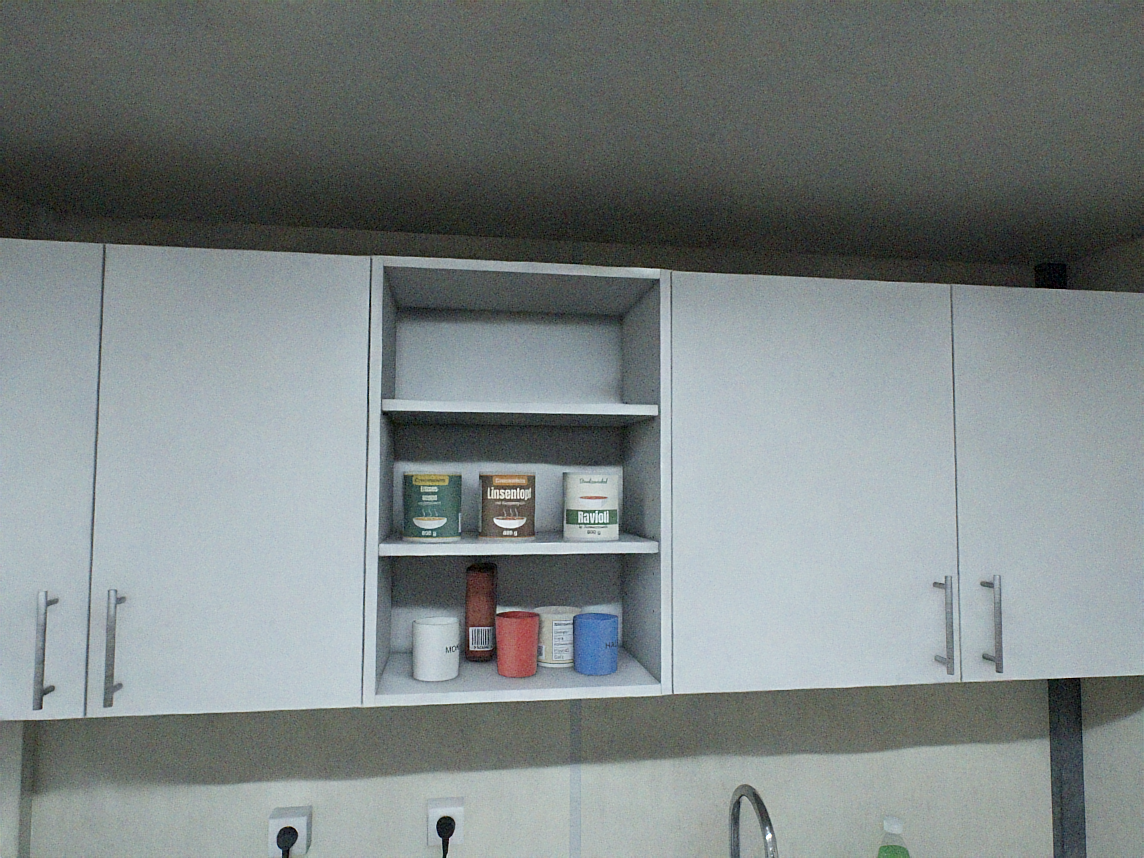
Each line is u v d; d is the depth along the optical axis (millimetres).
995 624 1349
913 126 1145
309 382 1229
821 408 1363
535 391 1588
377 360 1247
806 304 1370
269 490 1210
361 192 1417
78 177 1352
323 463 1225
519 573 1561
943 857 1753
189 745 1519
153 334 1196
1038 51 945
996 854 1773
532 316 1596
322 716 1561
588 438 1599
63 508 1162
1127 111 1096
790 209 1496
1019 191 1399
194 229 1578
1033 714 1809
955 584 1384
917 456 1387
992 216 1531
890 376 1388
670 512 1309
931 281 1833
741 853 1680
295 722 1552
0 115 1123
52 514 1159
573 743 1635
